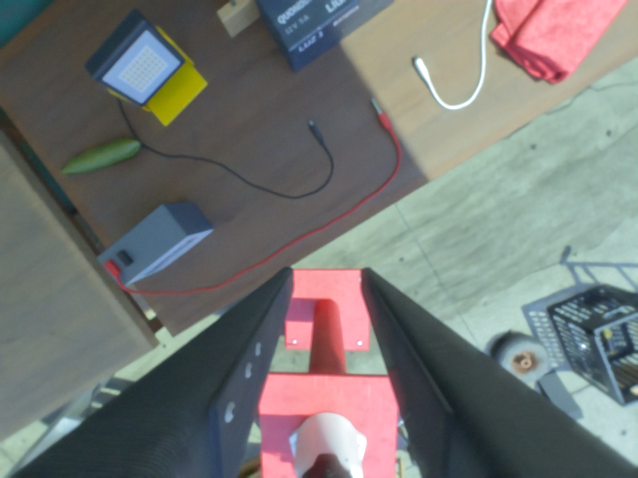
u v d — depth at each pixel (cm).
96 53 33.2
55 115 45.9
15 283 51.5
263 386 5.8
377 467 60.9
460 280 123.2
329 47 41.0
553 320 121.9
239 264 48.3
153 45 34.6
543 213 116.4
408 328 5.3
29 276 51.1
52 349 53.4
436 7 40.1
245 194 46.2
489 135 42.5
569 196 114.7
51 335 52.9
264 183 45.7
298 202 45.9
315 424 57.5
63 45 44.0
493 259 120.8
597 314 106.9
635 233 115.6
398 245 122.2
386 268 124.3
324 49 40.7
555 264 119.6
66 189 47.9
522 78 40.9
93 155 42.9
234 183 46.0
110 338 52.2
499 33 39.4
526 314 124.0
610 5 36.8
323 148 44.2
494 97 41.6
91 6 42.8
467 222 118.9
